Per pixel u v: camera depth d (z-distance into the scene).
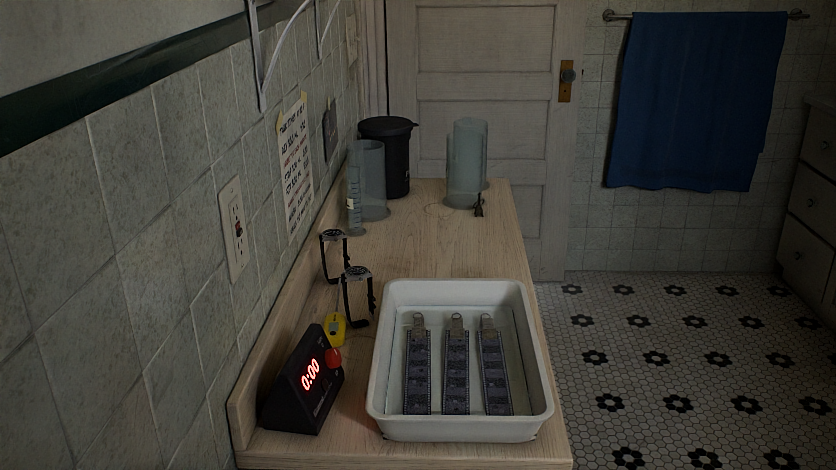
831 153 2.487
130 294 0.529
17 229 0.389
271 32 0.938
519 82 2.600
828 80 2.665
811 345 2.489
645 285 2.939
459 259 1.232
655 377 2.326
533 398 0.825
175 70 0.609
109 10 0.503
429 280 1.049
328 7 1.366
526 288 1.127
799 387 2.259
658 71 2.609
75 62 0.459
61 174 0.433
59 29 0.439
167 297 0.599
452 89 2.621
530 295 1.105
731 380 2.302
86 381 0.465
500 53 2.568
